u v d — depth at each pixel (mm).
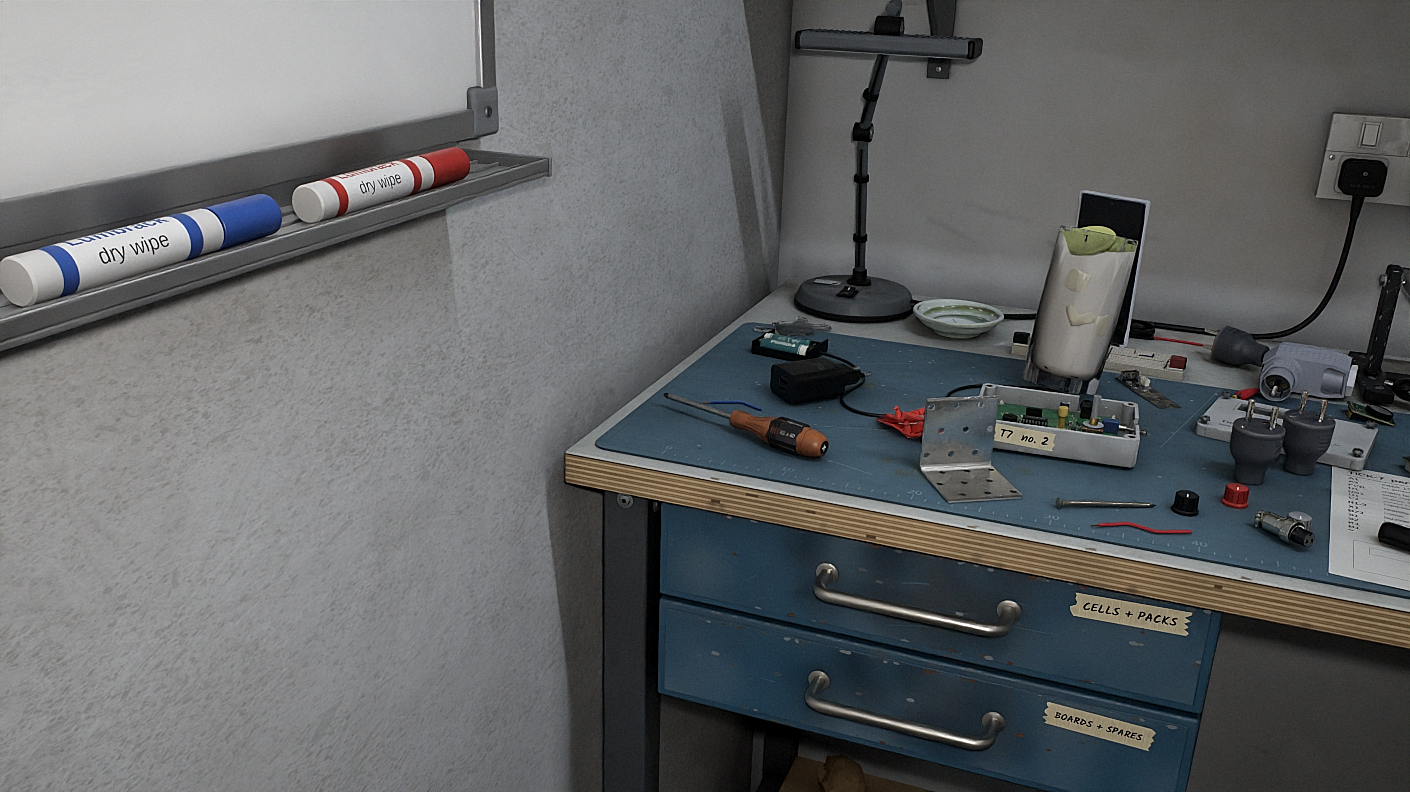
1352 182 1204
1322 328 1297
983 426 927
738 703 1002
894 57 1367
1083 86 1305
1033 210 1366
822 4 1377
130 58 509
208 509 612
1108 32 1279
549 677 1039
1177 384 1144
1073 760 906
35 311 406
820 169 1440
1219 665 1459
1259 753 1476
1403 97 1201
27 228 470
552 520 996
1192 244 1317
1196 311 1338
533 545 970
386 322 732
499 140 824
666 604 997
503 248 852
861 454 958
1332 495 909
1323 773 1455
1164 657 854
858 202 1316
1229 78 1252
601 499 1086
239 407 622
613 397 1076
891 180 1414
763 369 1146
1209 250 1312
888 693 946
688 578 980
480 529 883
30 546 513
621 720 1057
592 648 1121
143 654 585
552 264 926
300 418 669
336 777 757
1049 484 915
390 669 797
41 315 408
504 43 811
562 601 1040
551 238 918
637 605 1010
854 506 874
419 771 854
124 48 505
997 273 1404
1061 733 903
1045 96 1322
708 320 1284
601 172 982
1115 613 856
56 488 521
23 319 401
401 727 822
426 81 712
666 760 1381
